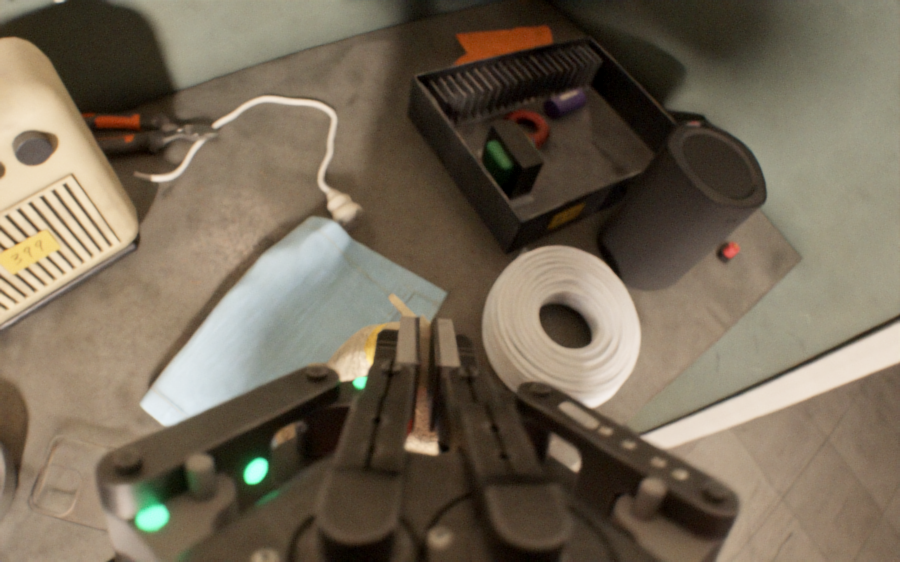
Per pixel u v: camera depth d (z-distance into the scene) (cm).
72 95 53.0
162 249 51.0
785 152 63.2
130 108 59.8
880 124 50.7
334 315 50.4
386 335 15.6
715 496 8.7
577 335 54.6
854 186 56.6
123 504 7.4
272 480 10.3
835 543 131.9
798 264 68.7
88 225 41.2
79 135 35.7
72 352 44.1
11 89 30.3
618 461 9.9
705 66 67.8
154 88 59.8
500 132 58.1
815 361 71.4
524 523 6.9
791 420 150.0
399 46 73.1
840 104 53.8
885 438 153.0
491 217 57.3
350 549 6.2
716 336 57.9
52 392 41.9
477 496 8.1
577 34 83.3
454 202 60.4
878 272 58.1
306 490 8.1
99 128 56.1
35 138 31.2
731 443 142.7
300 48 69.2
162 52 56.4
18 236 36.2
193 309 48.5
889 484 144.5
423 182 61.1
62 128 33.5
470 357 14.9
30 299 42.2
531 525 6.9
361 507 6.8
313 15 65.7
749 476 138.4
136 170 55.1
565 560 7.1
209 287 50.0
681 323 57.8
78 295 46.8
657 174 47.4
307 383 11.3
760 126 64.8
